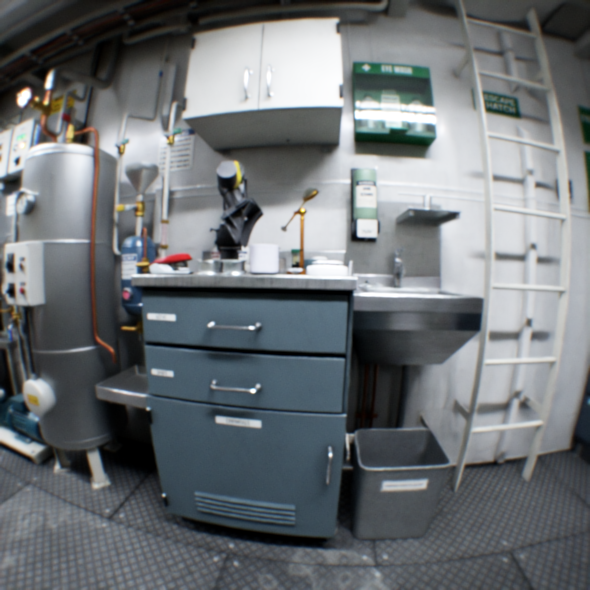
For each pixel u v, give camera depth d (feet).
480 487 3.332
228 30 2.672
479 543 2.382
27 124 3.392
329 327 2.297
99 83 3.531
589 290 3.393
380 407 3.970
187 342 2.449
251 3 3.463
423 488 2.554
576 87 3.030
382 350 2.975
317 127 3.170
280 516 2.528
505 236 3.525
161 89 3.865
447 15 3.205
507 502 2.910
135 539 2.496
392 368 3.897
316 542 2.733
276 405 2.413
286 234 3.884
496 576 1.902
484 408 3.791
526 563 1.935
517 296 3.582
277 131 3.298
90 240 3.107
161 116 3.911
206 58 2.740
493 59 3.211
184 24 3.275
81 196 2.922
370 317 2.664
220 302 2.378
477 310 2.530
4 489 2.584
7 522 2.119
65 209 2.801
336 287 2.215
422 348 2.887
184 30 3.357
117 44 3.653
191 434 2.544
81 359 3.080
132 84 3.909
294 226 3.862
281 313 2.329
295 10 3.177
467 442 3.261
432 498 2.571
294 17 3.509
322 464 2.425
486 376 3.746
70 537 2.257
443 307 2.569
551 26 2.802
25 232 2.683
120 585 1.870
